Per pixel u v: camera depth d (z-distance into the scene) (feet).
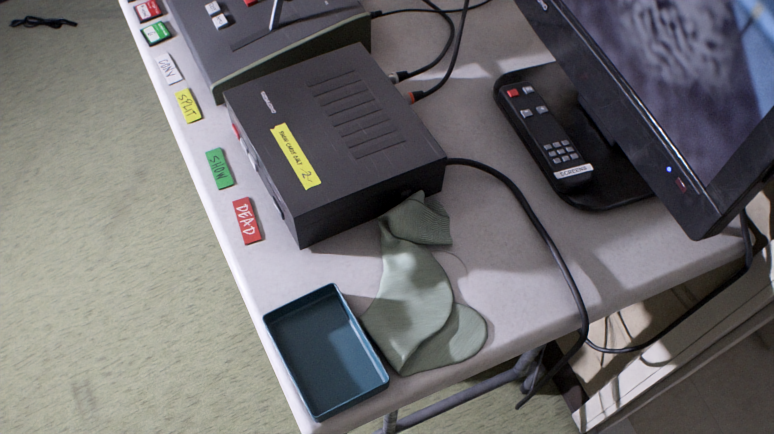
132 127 5.121
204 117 2.121
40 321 4.559
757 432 4.265
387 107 1.871
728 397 4.345
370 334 1.819
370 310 1.868
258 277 1.916
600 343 3.532
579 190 1.961
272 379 4.397
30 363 4.456
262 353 4.455
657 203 2.004
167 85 2.177
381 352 1.839
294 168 1.796
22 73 5.387
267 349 1.862
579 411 4.143
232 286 4.618
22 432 4.296
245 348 4.468
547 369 4.403
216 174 2.033
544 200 2.001
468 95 2.143
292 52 2.033
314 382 1.799
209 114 2.125
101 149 5.054
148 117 5.152
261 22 2.073
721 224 1.571
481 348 1.842
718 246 1.955
